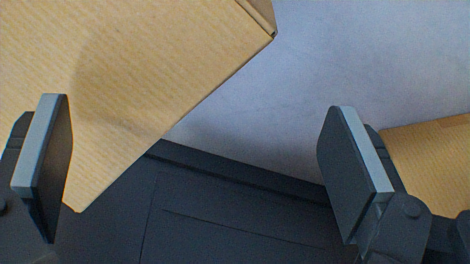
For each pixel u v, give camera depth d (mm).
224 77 125
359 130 120
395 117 261
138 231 200
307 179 285
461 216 99
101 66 121
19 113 129
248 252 217
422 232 93
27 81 123
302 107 254
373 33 230
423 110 259
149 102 129
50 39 116
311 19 225
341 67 241
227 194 248
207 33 117
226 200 244
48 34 115
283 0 219
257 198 256
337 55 237
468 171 216
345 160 119
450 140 241
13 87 124
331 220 265
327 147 132
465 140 238
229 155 271
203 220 224
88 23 114
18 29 113
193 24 116
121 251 187
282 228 242
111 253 183
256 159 274
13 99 126
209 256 205
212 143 266
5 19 111
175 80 125
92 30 115
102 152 139
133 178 228
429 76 246
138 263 185
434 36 231
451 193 206
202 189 243
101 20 114
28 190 87
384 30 229
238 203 246
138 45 118
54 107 107
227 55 122
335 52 236
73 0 110
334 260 236
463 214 99
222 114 255
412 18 225
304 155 274
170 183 237
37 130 99
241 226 231
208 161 262
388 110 258
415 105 256
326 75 243
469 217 99
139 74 123
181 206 226
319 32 229
